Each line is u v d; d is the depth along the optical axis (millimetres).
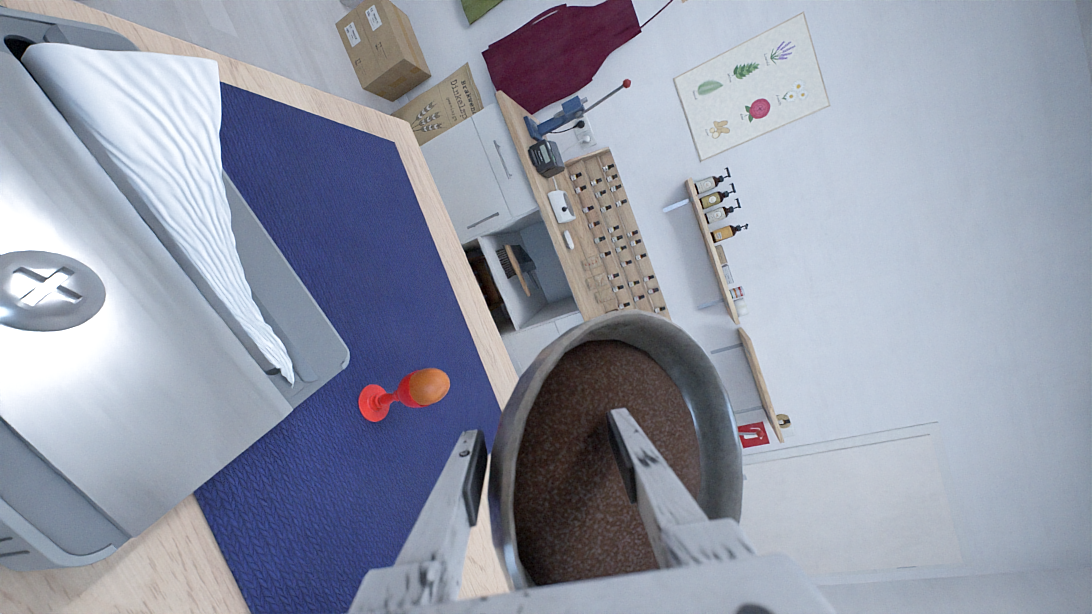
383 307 437
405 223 526
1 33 179
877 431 2019
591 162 2004
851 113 1719
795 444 2155
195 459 192
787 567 59
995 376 1813
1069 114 1522
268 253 257
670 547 76
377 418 377
